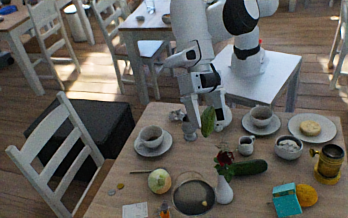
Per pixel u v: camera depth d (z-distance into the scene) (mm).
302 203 865
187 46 694
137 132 1251
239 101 1344
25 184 2132
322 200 883
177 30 709
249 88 1351
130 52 2335
